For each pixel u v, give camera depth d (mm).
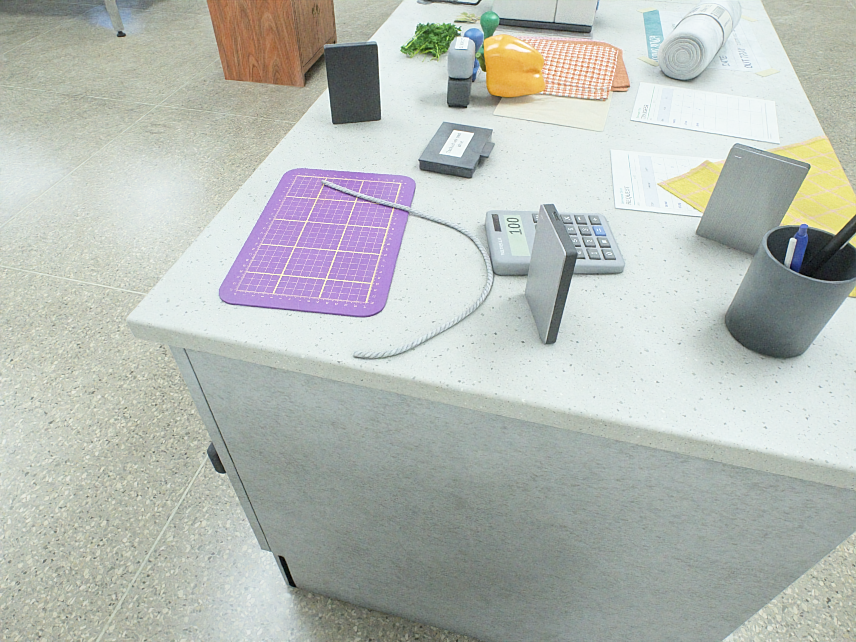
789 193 598
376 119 889
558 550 733
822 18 3362
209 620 1076
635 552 687
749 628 1065
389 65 1041
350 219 704
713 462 535
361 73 835
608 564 725
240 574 1135
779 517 567
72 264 1805
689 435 491
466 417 587
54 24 3318
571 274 498
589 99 940
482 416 578
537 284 565
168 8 3510
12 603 1098
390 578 952
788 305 505
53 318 1637
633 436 508
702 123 880
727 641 1050
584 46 1013
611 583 759
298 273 634
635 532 656
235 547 1173
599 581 764
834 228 692
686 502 590
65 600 1102
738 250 665
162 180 2146
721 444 486
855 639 1051
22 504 1240
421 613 1032
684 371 538
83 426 1380
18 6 3541
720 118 891
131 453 1328
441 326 573
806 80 2758
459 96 906
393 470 701
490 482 662
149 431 1370
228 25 2585
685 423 498
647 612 791
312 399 638
